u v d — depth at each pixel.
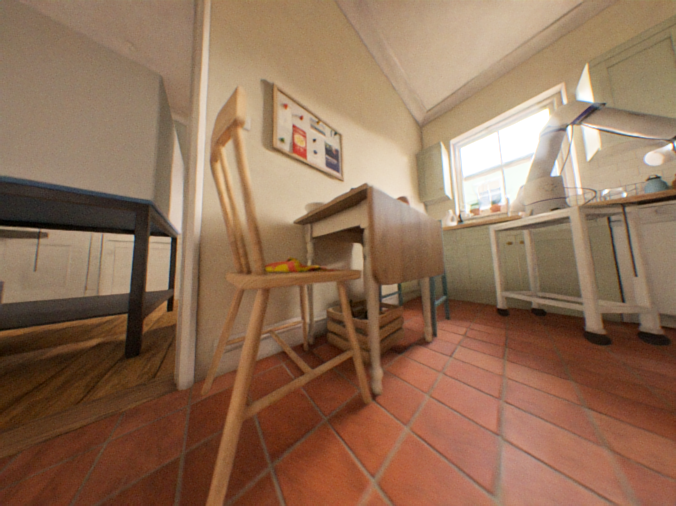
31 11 0.617
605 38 1.334
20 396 0.514
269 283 0.318
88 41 0.700
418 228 0.649
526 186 1.067
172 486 0.298
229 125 0.305
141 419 0.430
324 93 1.114
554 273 1.185
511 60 1.726
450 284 1.682
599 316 0.760
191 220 0.576
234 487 0.295
